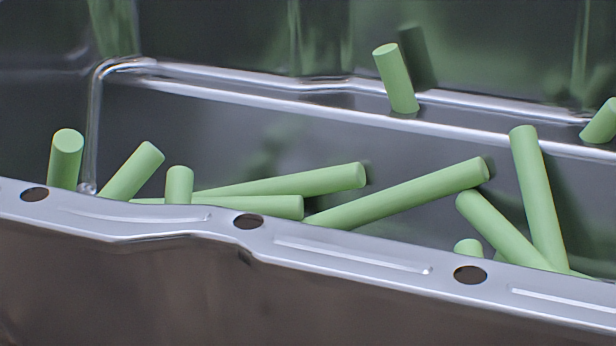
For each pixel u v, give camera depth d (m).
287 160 0.530
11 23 0.504
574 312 0.298
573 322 0.295
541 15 0.490
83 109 0.560
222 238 0.334
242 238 0.333
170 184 0.496
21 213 0.349
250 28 0.537
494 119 0.506
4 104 0.506
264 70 0.544
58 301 0.393
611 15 0.482
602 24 0.484
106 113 0.562
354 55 0.532
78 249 0.374
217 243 0.335
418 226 0.511
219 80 0.549
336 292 0.350
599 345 0.322
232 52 0.547
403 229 0.513
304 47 0.532
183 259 0.363
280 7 0.526
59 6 0.534
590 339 0.295
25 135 0.521
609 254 0.483
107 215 0.345
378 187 0.516
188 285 0.369
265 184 0.522
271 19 0.531
